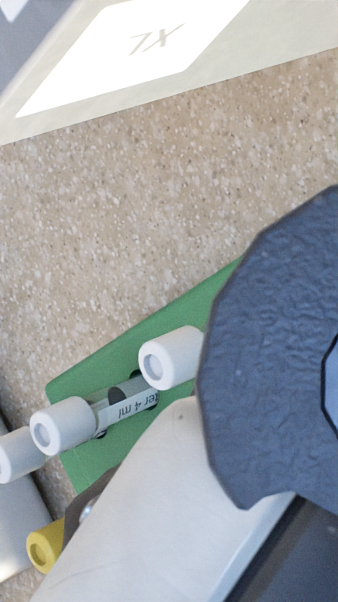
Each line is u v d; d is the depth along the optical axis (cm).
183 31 33.2
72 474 64.6
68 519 16.7
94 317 67.1
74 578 9.4
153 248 63.1
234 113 57.7
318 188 55.8
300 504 8.9
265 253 9.1
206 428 9.0
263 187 57.8
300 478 8.9
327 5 36.9
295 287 9.0
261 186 57.8
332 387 8.9
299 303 9.0
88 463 63.1
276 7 35.0
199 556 9.0
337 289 9.0
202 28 33.7
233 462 9.0
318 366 9.0
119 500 9.5
